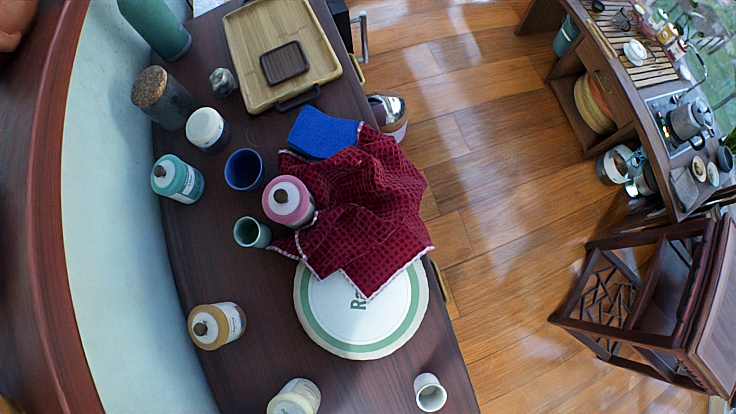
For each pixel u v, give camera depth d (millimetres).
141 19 383
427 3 1470
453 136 1349
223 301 455
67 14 90
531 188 1309
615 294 1144
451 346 441
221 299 456
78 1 97
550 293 1240
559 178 1315
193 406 377
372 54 1419
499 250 1273
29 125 74
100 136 350
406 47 1423
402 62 1409
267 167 485
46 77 81
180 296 457
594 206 1293
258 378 437
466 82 1389
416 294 428
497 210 1298
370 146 453
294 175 438
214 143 458
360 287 428
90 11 313
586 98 1227
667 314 714
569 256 1261
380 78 1397
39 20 87
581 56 1051
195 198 469
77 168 290
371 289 427
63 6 86
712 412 1006
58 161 90
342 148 458
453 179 1320
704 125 770
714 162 828
